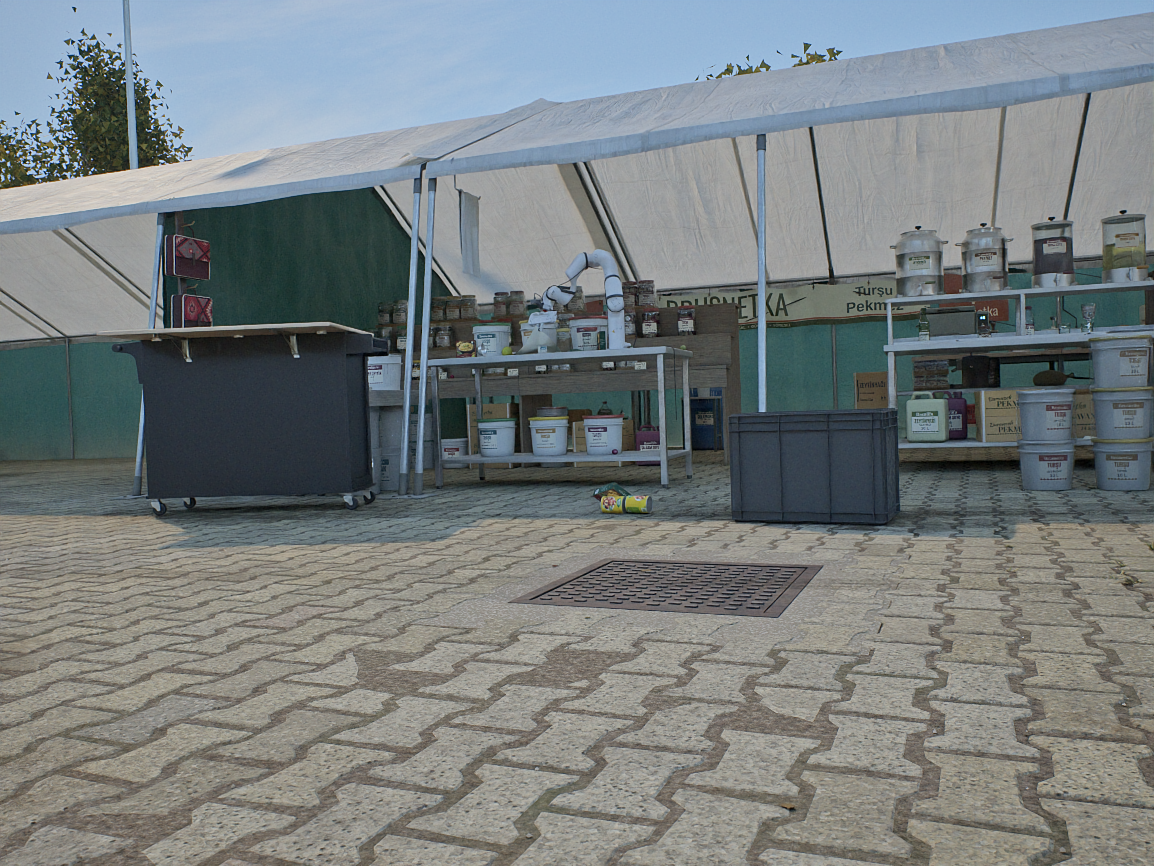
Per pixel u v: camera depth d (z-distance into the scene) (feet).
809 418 11.828
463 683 5.530
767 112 16.469
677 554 9.921
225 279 22.925
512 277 32.939
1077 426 18.560
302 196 25.838
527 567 9.424
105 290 37.624
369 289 29.058
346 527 13.267
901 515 12.410
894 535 10.647
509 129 21.373
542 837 3.525
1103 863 3.184
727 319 24.045
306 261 25.952
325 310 26.807
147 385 15.632
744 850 3.365
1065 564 8.558
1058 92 14.582
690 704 5.014
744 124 16.321
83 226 33.851
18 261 36.387
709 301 31.851
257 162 24.997
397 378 19.569
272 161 24.707
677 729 4.634
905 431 30.131
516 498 16.540
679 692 5.209
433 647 6.416
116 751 4.621
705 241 29.667
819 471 11.801
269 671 5.955
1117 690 4.982
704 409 29.983
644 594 7.939
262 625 7.275
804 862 3.259
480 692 5.340
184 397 15.599
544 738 4.571
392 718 4.958
